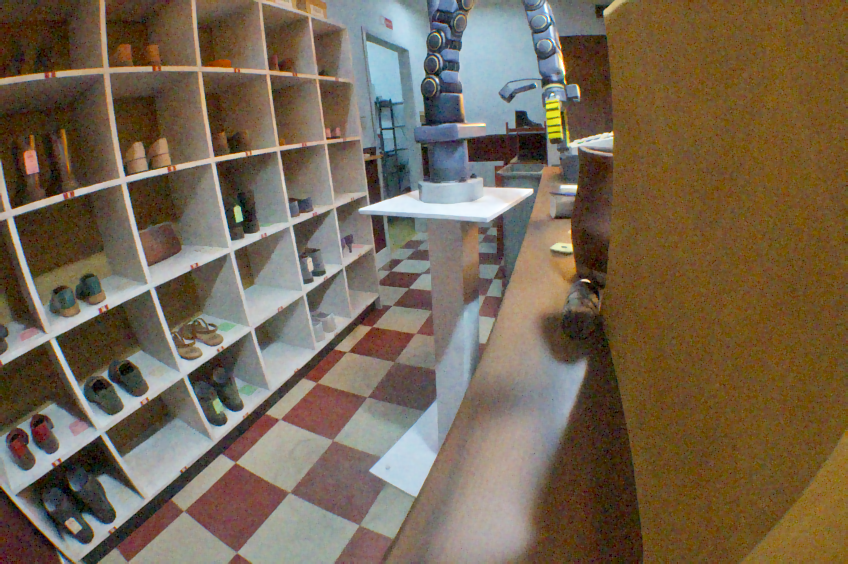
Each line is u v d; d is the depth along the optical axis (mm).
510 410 254
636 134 240
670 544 102
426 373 1727
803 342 56
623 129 262
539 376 286
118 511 861
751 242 90
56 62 847
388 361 1866
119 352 1192
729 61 89
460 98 780
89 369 1070
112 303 891
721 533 67
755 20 64
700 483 102
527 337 345
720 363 107
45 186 901
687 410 131
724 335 107
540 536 152
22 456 610
